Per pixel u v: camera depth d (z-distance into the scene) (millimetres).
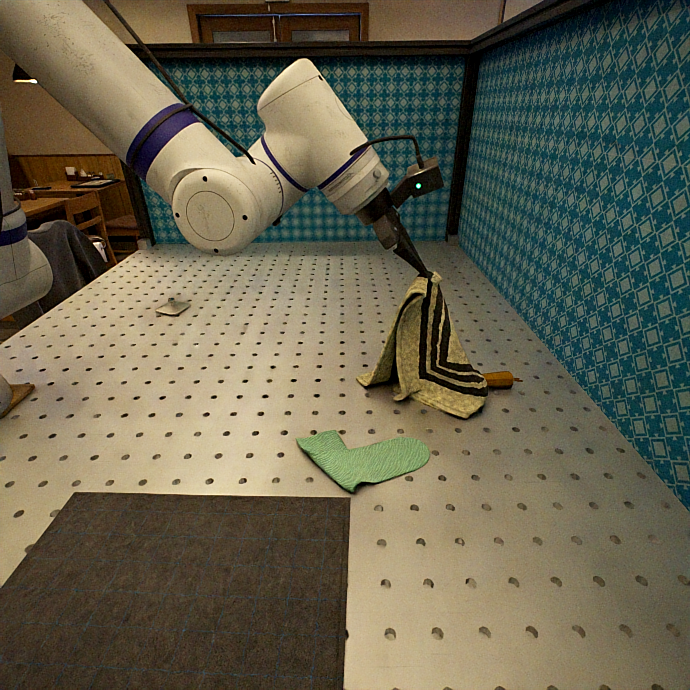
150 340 973
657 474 601
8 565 491
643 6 617
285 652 406
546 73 911
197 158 445
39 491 587
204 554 496
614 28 683
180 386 809
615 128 684
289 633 420
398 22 3770
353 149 550
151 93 429
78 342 968
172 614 437
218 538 515
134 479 605
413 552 500
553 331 895
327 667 394
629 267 655
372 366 865
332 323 1041
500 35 1071
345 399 767
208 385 811
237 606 444
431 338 715
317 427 700
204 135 456
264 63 1376
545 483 590
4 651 409
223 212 451
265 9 3698
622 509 551
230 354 913
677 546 504
